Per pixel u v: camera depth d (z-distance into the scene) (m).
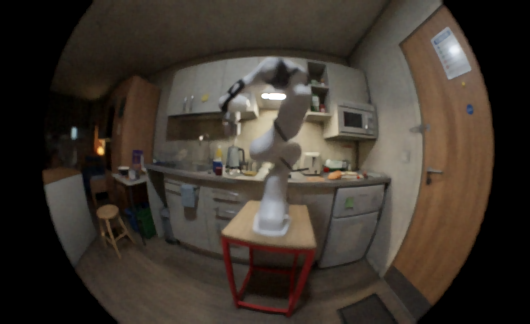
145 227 0.852
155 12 0.479
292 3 0.711
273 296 0.568
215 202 0.893
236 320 0.316
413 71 0.422
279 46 1.413
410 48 0.356
